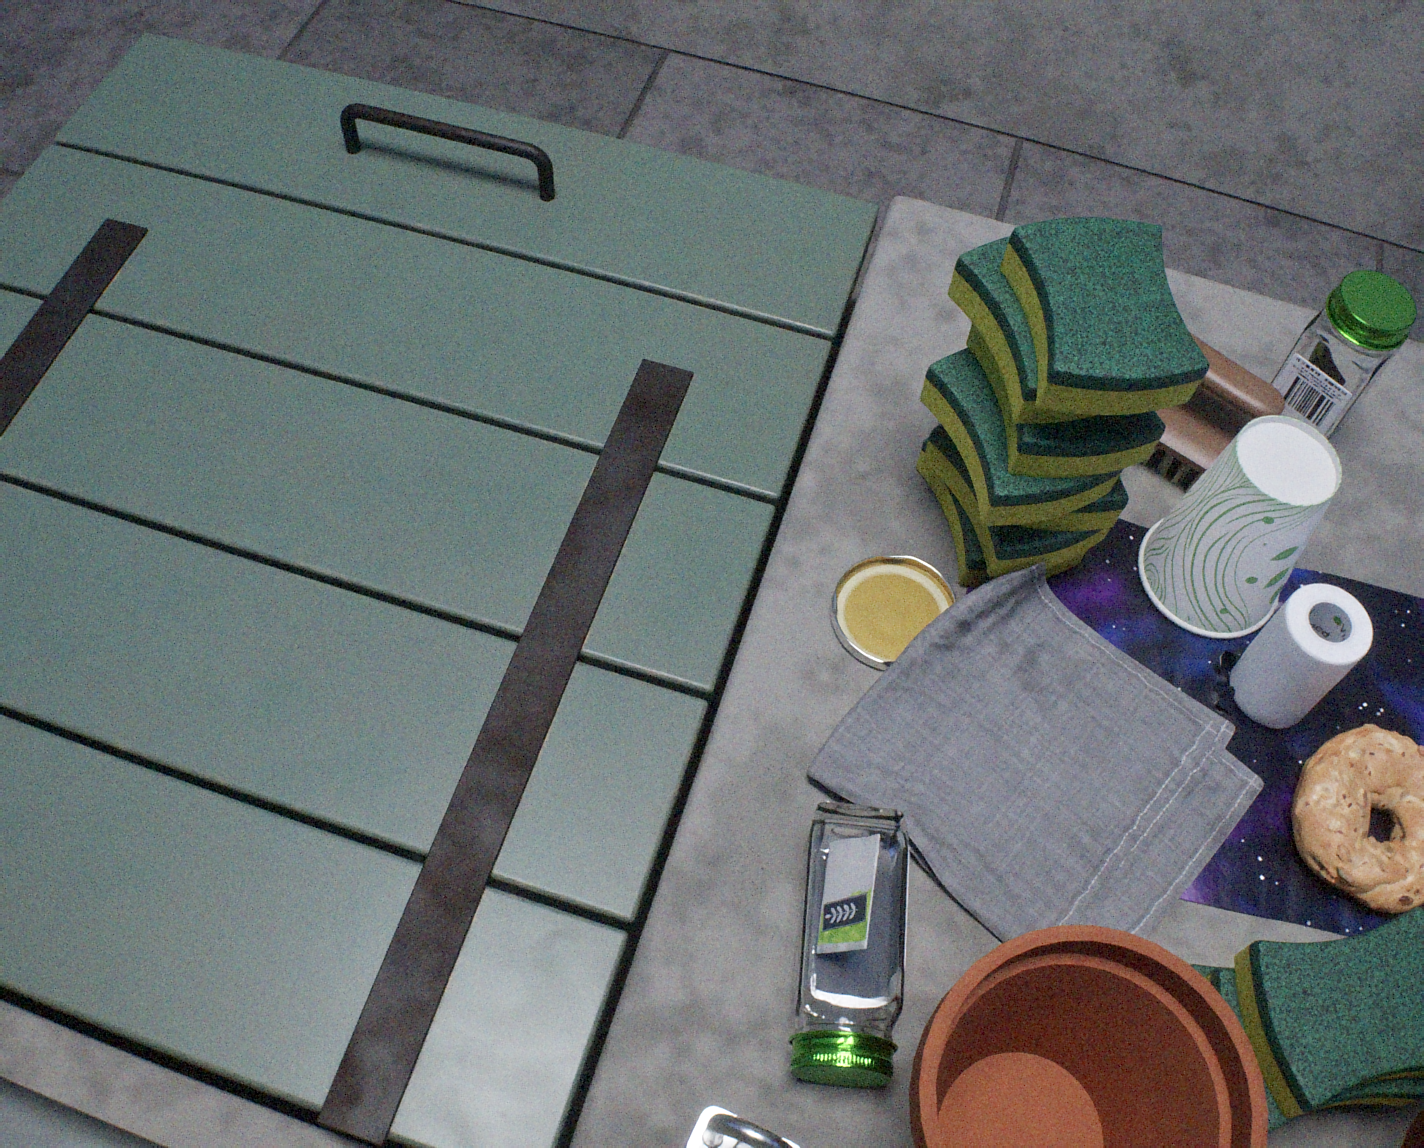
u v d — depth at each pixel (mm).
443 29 2146
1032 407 577
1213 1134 483
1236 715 672
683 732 668
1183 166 2042
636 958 597
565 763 656
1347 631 620
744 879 616
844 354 779
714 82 2113
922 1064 467
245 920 606
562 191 855
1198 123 1968
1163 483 745
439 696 670
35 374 753
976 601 662
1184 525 667
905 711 653
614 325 799
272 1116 585
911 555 711
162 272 802
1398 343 674
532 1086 577
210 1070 576
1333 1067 506
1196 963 607
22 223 818
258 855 622
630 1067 569
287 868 620
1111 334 547
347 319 790
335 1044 580
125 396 752
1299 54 1816
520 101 2064
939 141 2074
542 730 661
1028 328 580
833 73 2097
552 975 603
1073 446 586
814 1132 560
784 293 821
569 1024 592
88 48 2088
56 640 671
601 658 688
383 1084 570
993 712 659
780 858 622
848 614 689
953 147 2069
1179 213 2028
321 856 624
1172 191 2052
